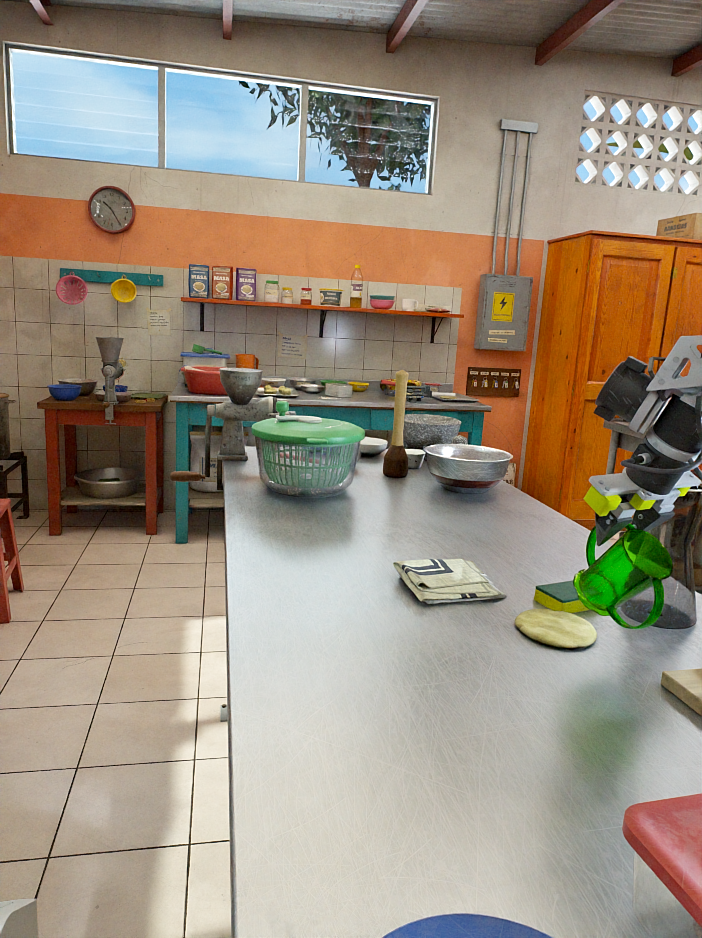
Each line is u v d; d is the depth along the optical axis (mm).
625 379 723
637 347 4261
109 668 2449
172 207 4102
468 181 4408
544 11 3821
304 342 4425
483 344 4547
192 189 4102
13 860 1577
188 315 4252
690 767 625
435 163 4343
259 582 1008
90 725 2107
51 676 2375
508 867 496
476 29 4061
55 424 3718
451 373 4665
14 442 4216
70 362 4179
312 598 961
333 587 1005
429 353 4604
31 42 3782
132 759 1957
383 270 4425
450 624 901
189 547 3779
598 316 4174
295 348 4422
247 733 639
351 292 4212
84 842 1642
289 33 4021
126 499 3955
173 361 4294
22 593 3048
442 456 1583
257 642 820
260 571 1053
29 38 3776
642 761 630
